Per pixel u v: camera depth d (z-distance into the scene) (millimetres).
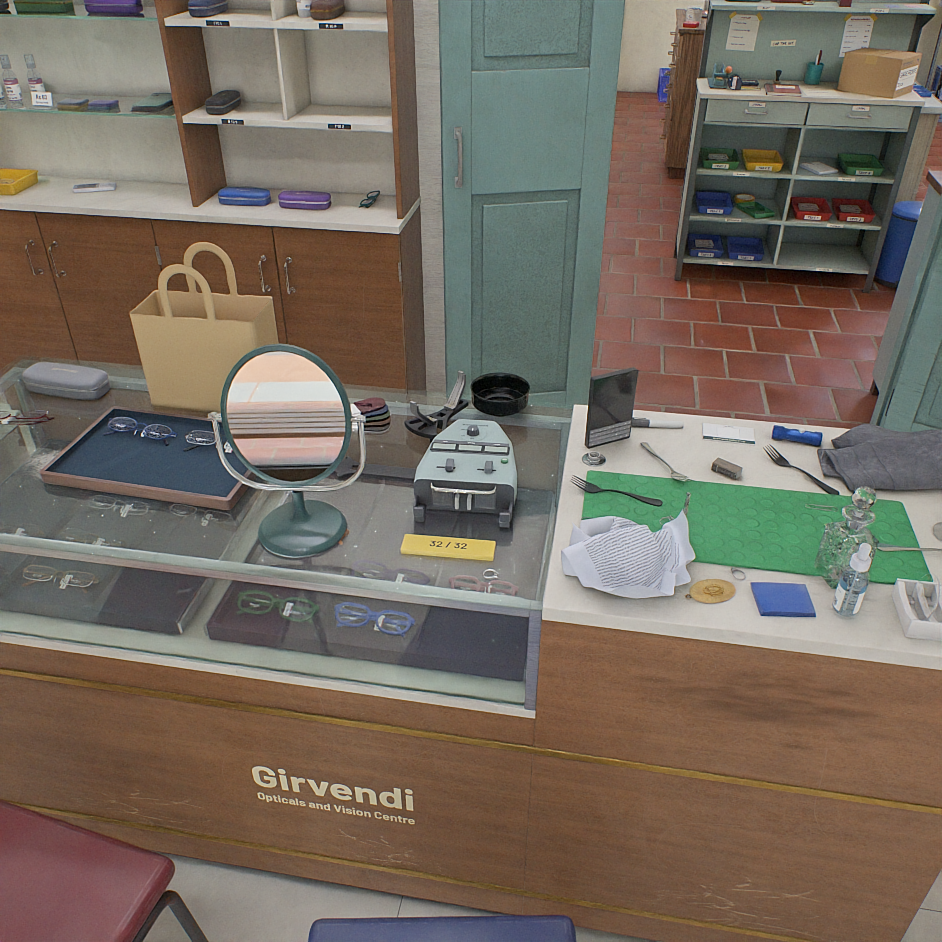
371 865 1636
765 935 1533
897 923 1447
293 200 2662
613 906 1570
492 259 2703
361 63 2585
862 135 4184
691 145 4214
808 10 3768
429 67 2565
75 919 1286
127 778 1623
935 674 1124
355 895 1765
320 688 1369
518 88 2423
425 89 2602
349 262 2653
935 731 1182
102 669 1443
